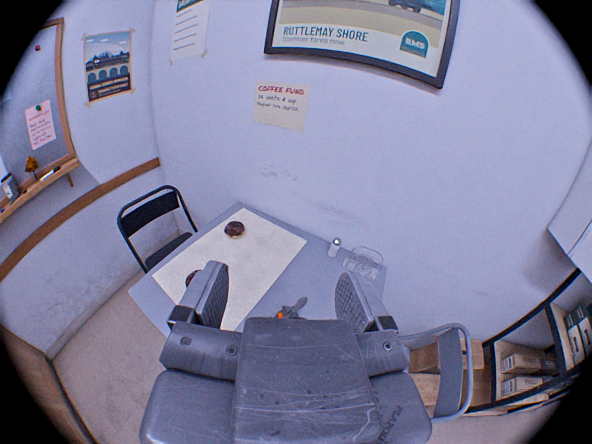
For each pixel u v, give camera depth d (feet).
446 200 1.566
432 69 1.001
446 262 1.891
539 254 1.073
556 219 0.769
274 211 2.751
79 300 2.153
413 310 2.567
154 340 2.748
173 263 1.838
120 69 1.696
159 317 1.347
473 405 1.400
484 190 1.291
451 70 0.930
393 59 1.112
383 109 1.434
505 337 1.813
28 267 0.921
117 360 2.042
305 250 2.370
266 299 1.769
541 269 1.090
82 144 1.722
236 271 1.946
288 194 2.467
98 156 2.136
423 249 1.972
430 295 2.257
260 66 1.647
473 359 1.775
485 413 1.359
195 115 2.418
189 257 1.953
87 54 0.937
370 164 1.783
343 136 1.752
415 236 1.945
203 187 3.268
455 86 0.992
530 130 0.725
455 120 1.155
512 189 1.094
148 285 1.557
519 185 1.026
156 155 3.452
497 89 0.768
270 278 1.955
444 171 1.443
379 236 2.179
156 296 1.498
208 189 3.224
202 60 1.825
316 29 1.194
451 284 1.994
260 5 1.174
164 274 1.702
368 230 2.208
